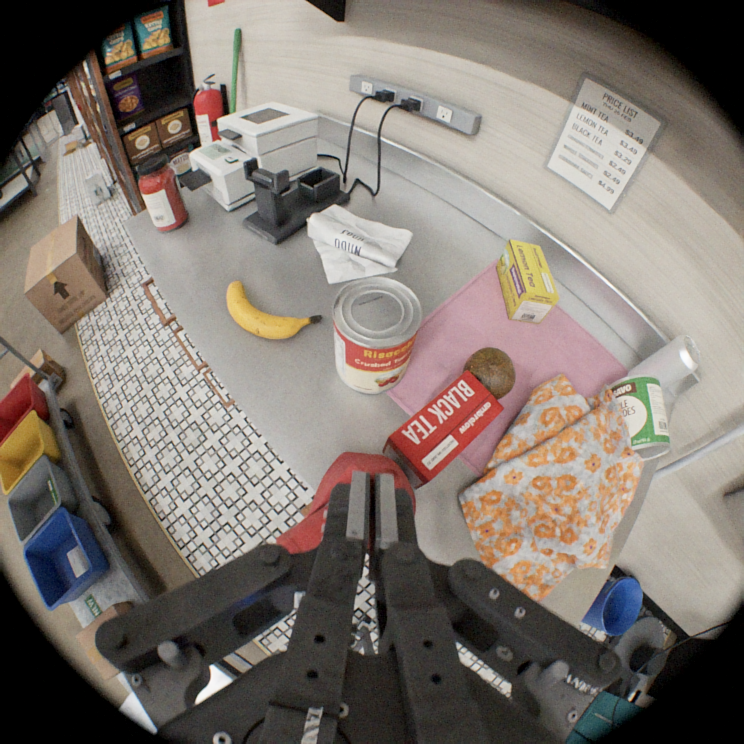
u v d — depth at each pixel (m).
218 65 0.856
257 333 0.453
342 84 0.641
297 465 0.395
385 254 0.534
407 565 0.079
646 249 0.432
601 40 0.236
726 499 0.464
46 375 1.019
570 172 0.453
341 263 0.549
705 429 0.488
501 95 0.436
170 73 1.094
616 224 0.453
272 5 0.510
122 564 0.773
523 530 0.371
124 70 0.734
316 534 0.135
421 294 0.546
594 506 0.320
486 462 0.421
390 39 0.465
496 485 0.390
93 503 0.867
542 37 0.296
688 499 0.601
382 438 0.424
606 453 0.338
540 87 0.375
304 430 0.418
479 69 0.420
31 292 1.051
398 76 0.536
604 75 0.280
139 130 1.069
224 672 0.257
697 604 0.692
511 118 0.461
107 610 0.591
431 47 0.435
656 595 0.909
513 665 0.057
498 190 0.598
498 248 0.634
